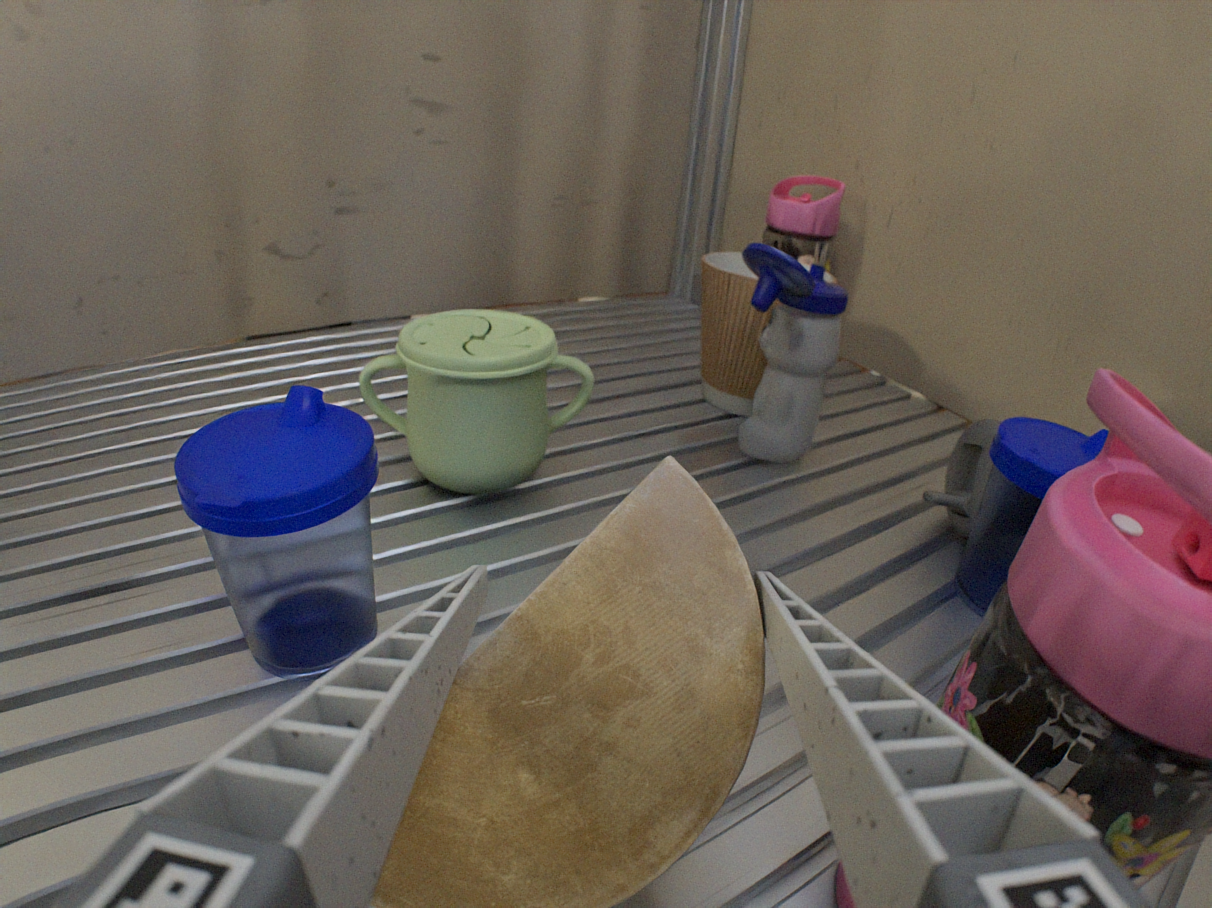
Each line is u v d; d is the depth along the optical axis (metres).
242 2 0.425
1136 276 0.391
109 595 0.259
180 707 0.217
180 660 0.242
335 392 0.474
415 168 0.579
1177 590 0.088
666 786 0.138
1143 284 0.387
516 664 0.148
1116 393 0.096
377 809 0.089
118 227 0.451
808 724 0.116
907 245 0.563
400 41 0.513
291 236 0.545
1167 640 0.085
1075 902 0.053
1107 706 0.094
